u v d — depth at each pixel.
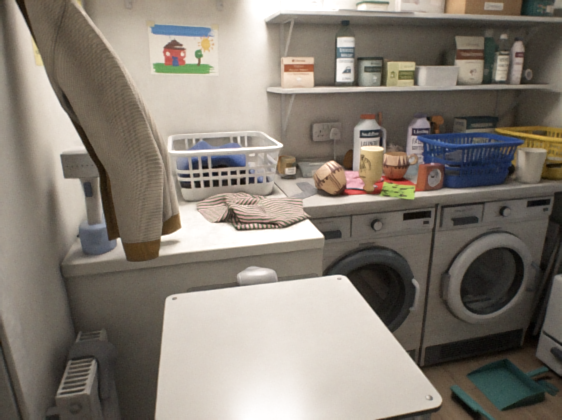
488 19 1.834
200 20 1.814
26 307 0.828
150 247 1.006
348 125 2.134
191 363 0.729
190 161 1.505
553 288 1.887
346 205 1.550
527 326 2.199
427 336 1.940
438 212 1.748
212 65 1.881
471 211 1.778
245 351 0.759
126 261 1.101
